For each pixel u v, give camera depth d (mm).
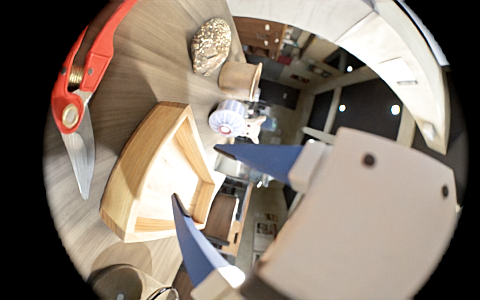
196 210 315
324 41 1175
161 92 113
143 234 65
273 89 4371
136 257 78
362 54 292
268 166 68
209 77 223
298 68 2586
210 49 132
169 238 189
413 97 235
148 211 117
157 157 86
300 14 233
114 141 64
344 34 237
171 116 104
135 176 69
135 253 79
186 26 84
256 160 75
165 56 88
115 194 55
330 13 167
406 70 150
